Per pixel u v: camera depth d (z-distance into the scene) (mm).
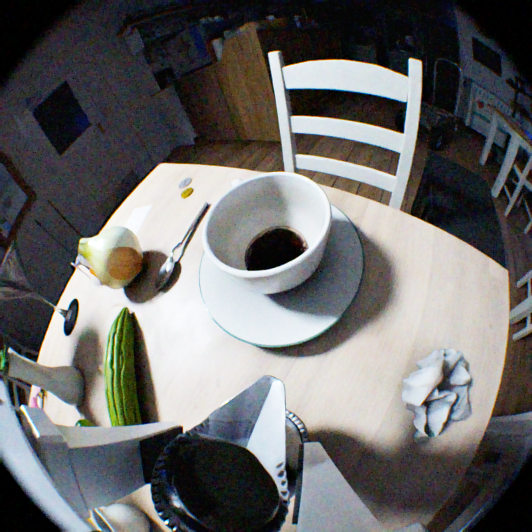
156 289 214
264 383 57
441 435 82
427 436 79
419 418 83
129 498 93
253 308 169
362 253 159
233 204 171
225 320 163
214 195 280
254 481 85
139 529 53
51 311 1574
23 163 739
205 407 147
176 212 287
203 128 2075
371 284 165
